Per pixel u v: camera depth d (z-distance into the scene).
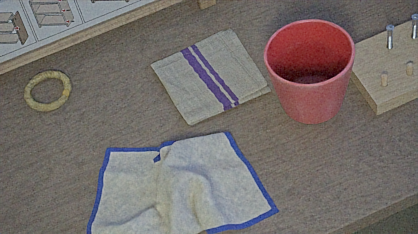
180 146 1.198
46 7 1.316
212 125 1.253
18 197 1.223
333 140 1.217
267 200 1.174
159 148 1.227
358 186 1.173
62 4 1.321
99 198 1.204
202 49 1.323
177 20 1.367
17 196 1.224
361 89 1.247
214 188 1.177
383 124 1.222
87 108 1.294
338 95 1.189
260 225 1.158
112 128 1.269
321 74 1.266
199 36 1.345
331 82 1.151
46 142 1.269
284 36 1.214
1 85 1.336
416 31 1.263
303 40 1.229
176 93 1.280
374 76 1.240
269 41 1.196
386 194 1.162
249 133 1.239
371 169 1.185
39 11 1.315
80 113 1.290
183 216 1.146
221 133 1.226
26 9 1.309
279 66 1.231
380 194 1.163
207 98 1.273
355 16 1.332
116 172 1.213
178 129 1.256
